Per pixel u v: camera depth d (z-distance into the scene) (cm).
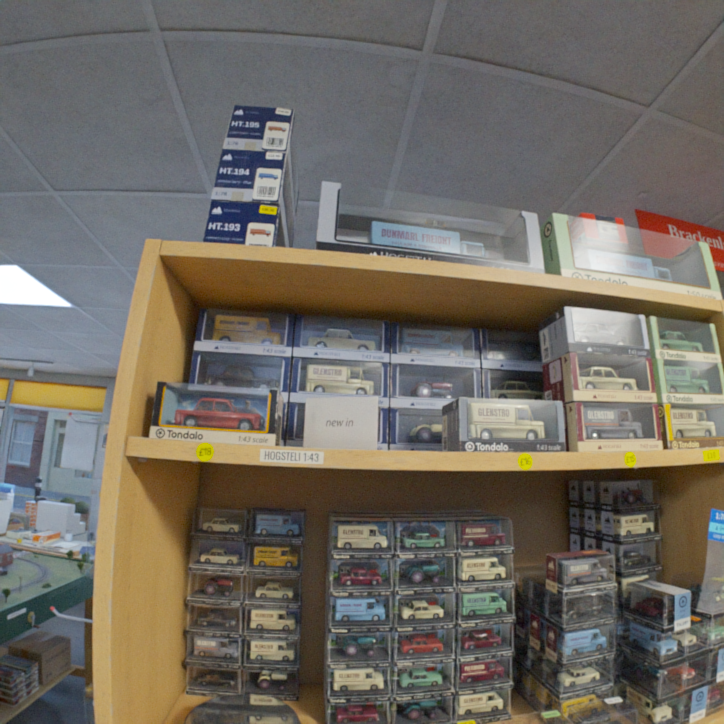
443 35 76.0
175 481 50.6
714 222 130.2
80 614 306.0
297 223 147.0
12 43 67.1
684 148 98.9
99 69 79.4
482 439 43.2
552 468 42.1
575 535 64.5
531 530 66.6
